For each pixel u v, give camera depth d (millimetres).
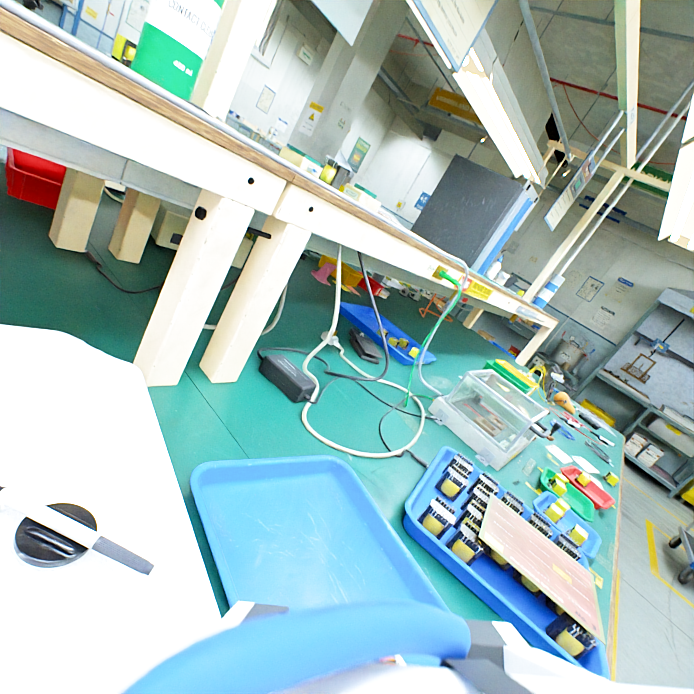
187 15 419
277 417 664
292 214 548
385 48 3868
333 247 964
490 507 656
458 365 1648
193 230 499
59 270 704
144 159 385
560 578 584
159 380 569
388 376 1107
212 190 450
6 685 55
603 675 496
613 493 1253
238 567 401
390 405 935
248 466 494
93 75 321
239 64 593
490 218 1380
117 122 353
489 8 873
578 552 702
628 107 1699
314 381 789
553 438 1387
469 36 883
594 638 524
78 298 661
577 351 5490
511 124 1825
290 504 510
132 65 441
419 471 753
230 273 1160
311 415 725
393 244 754
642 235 5531
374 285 1959
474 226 1411
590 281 5878
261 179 483
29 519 302
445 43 849
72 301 645
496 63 1562
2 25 274
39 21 289
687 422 4750
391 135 7918
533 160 2226
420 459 775
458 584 548
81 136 342
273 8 5401
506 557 559
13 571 279
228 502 463
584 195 5951
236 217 492
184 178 422
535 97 3363
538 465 1118
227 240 503
